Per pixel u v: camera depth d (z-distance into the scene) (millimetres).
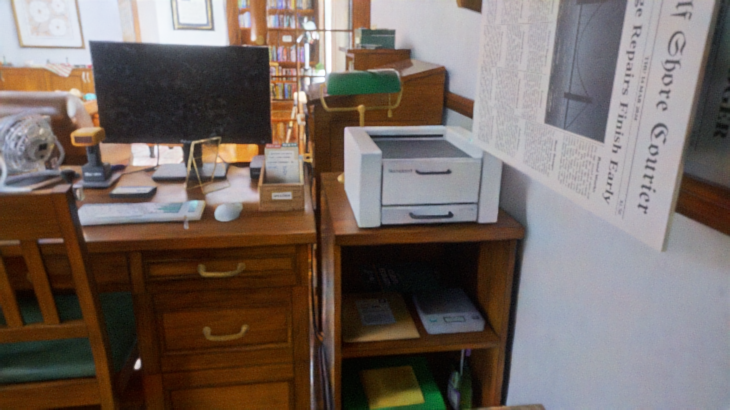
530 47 785
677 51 494
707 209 780
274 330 1392
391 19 3150
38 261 1125
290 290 1355
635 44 551
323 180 1755
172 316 1339
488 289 1570
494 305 1527
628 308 992
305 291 1361
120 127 1705
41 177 1738
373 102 2001
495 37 916
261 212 1432
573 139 673
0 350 1332
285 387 1450
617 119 583
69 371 1285
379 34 2661
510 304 1528
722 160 532
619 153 581
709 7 457
